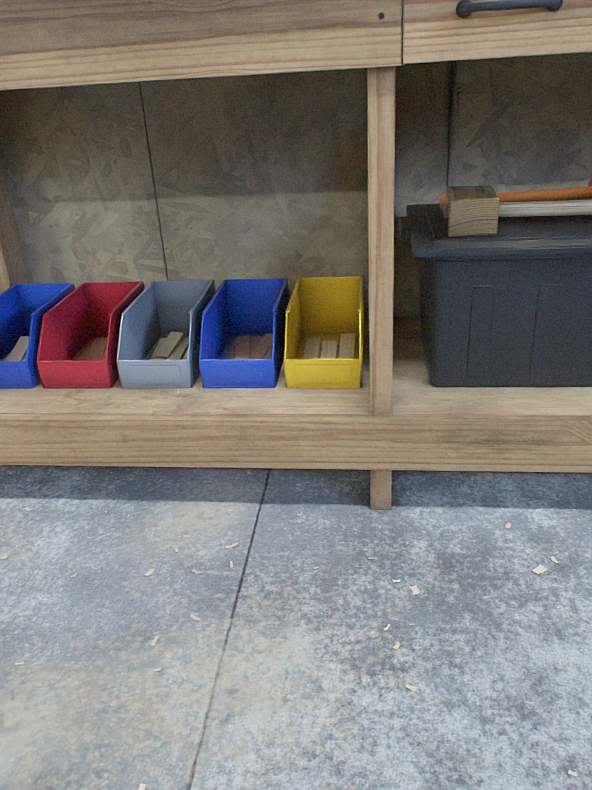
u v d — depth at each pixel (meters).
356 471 1.394
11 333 1.541
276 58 0.937
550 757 0.821
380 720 0.880
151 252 1.617
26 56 0.973
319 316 1.508
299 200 1.524
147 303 1.479
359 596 1.079
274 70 0.944
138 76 0.967
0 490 1.410
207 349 1.343
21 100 1.496
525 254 1.100
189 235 1.588
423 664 0.954
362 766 0.825
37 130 1.521
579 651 0.959
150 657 0.994
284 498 1.326
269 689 0.932
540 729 0.855
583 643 0.971
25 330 1.602
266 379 1.293
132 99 1.469
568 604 1.038
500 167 1.445
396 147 1.451
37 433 1.262
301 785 0.809
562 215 1.150
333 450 1.206
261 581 1.123
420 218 1.300
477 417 1.155
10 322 1.537
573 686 0.908
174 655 0.995
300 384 1.290
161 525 1.272
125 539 1.242
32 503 1.361
